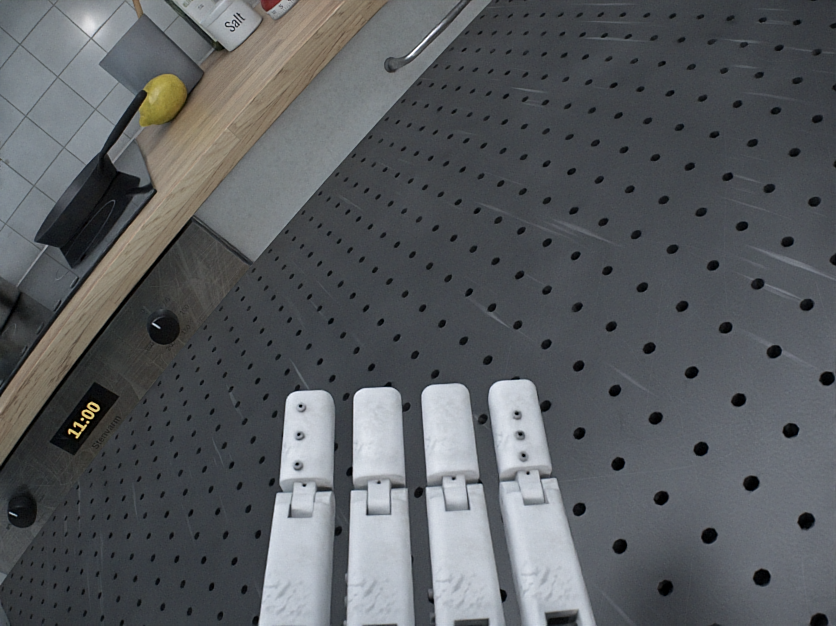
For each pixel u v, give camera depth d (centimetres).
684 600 20.3
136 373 76.8
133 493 50.9
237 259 78.1
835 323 22.3
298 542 14.5
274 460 40.7
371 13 73.1
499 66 53.2
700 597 20.0
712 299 26.9
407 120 58.5
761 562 19.3
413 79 82.8
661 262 30.0
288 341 48.6
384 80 81.0
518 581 13.9
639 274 30.5
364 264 48.0
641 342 28.1
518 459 16.3
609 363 28.6
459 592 13.3
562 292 33.2
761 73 32.8
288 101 72.5
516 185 41.4
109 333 73.5
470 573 13.7
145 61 99.5
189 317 77.7
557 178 39.1
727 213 29.0
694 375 26.2
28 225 115.7
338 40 72.6
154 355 77.2
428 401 17.7
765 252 26.3
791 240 26.1
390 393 17.9
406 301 41.7
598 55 44.3
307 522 15.0
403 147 55.6
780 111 30.6
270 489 39.2
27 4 101.3
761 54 33.4
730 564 20.0
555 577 13.4
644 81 39.1
